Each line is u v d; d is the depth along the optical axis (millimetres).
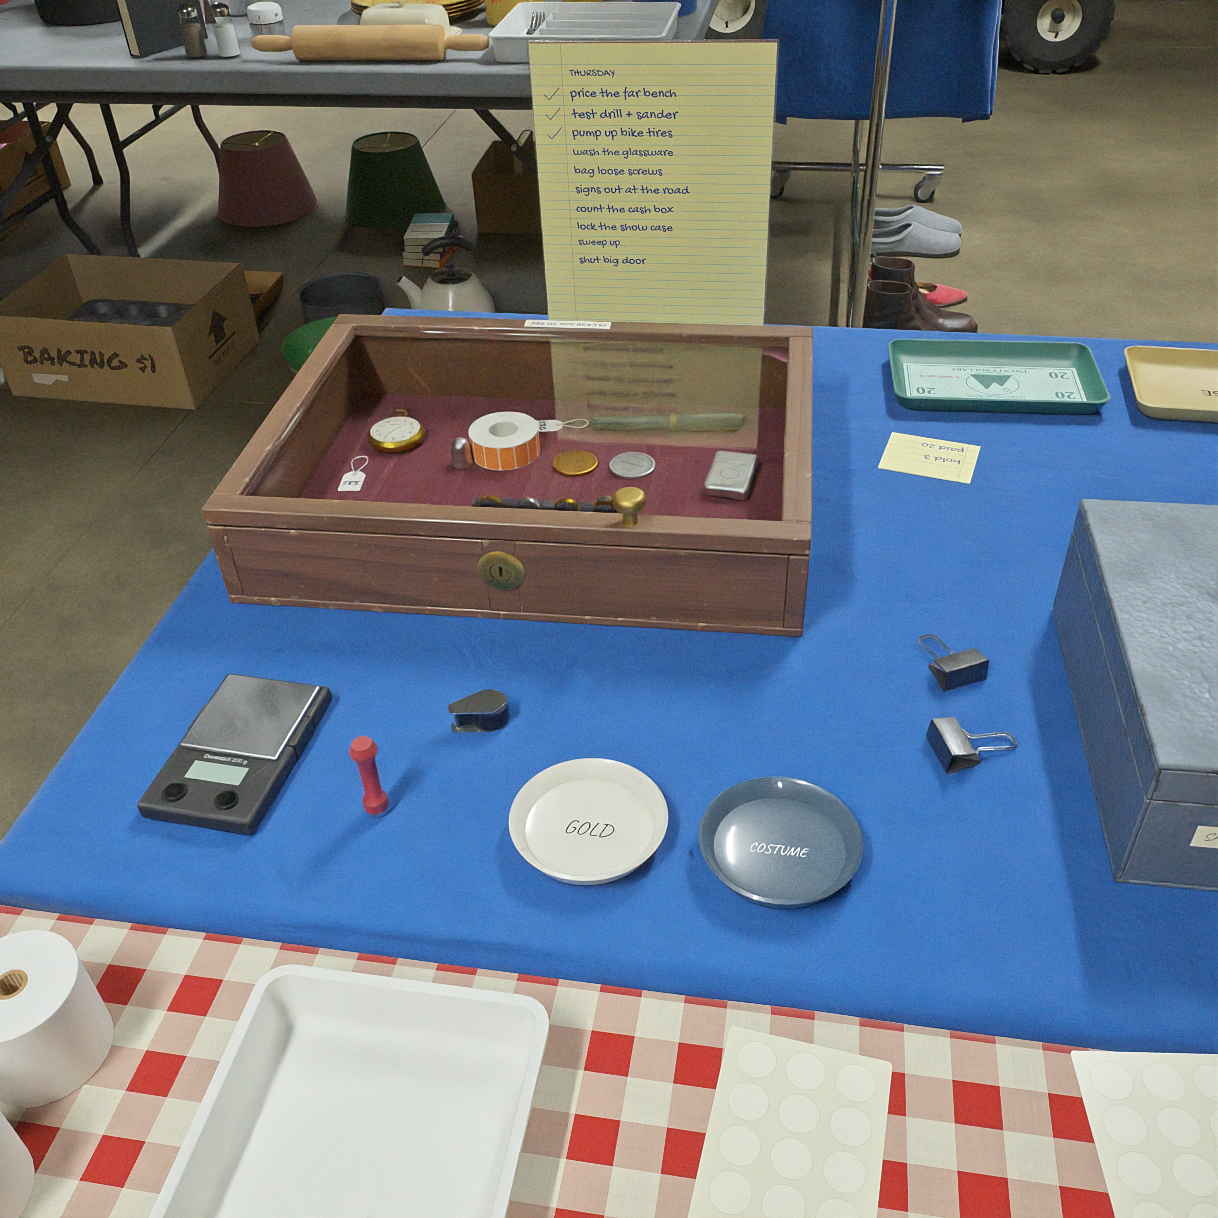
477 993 571
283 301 3051
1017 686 774
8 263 3316
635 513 781
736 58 999
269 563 842
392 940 646
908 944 625
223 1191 533
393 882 669
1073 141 3779
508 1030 577
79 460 2472
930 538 904
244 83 2057
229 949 638
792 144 3855
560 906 652
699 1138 548
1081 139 3791
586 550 796
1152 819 615
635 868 657
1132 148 3709
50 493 2377
